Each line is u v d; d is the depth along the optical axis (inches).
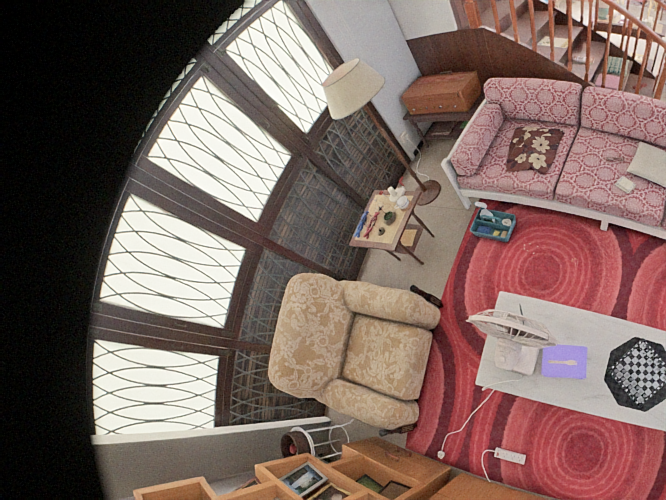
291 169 41.09
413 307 65.14
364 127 58.75
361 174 68.77
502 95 61.36
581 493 81.33
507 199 77.54
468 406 82.68
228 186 25.13
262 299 48.05
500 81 57.91
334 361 65.38
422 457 79.70
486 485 75.89
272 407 57.15
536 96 60.86
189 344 25.85
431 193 85.87
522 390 65.53
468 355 83.57
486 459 81.78
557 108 64.47
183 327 23.42
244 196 31.09
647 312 84.57
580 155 70.55
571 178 69.97
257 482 32.50
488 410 82.65
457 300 84.55
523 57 59.20
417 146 86.24
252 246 39.00
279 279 52.40
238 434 40.33
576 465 81.84
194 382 28.52
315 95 34.40
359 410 63.06
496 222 85.98
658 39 44.54
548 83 57.54
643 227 75.89
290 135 34.88
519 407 82.76
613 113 62.48
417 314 66.58
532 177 69.90
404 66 55.16
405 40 46.74
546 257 85.44
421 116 68.87
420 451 81.72
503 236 84.21
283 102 26.88
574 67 69.31
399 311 64.65
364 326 71.33
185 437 23.07
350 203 69.82
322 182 55.02
